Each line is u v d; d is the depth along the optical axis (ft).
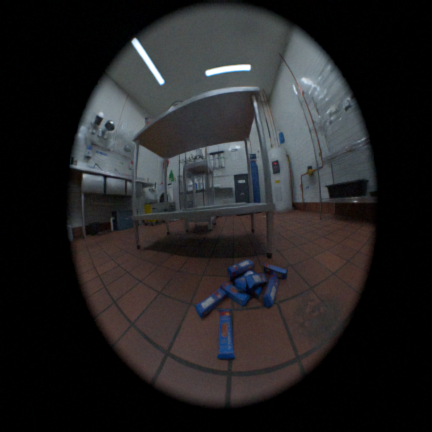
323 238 1.318
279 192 5.946
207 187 3.725
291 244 1.650
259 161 7.979
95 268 0.572
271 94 6.431
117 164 4.208
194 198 4.953
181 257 1.768
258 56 3.487
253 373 0.188
